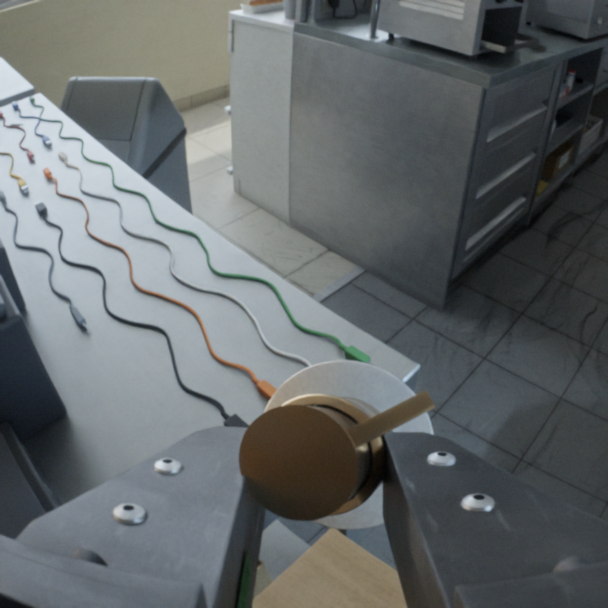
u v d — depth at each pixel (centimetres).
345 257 212.7
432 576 6.2
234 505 7.5
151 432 39.5
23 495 23.9
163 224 66.2
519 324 192.2
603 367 176.0
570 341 186.6
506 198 208.8
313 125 195.4
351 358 51.5
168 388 44.3
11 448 26.8
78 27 232.0
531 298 206.2
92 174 75.1
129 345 47.6
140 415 40.7
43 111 94.8
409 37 166.0
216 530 6.6
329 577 31.5
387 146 178.4
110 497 6.8
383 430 9.4
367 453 10.6
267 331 53.5
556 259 231.9
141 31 270.6
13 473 25.0
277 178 221.6
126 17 257.2
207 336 50.8
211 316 53.8
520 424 151.5
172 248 62.7
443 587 5.8
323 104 188.4
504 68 156.1
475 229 192.3
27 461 26.6
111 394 41.7
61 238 59.9
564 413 156.5
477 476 9.6
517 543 7.0
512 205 223.1
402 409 9.6
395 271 198.8
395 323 185.0
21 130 85.8
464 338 182.7
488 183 189.9
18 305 46.5
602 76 275.6
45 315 47.8
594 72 259.8
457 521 7.7
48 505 24.3
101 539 5.4
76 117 126.2
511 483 9.3
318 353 52.0
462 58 159.5
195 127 304.2
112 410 40.2
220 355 49.3
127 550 5.4
